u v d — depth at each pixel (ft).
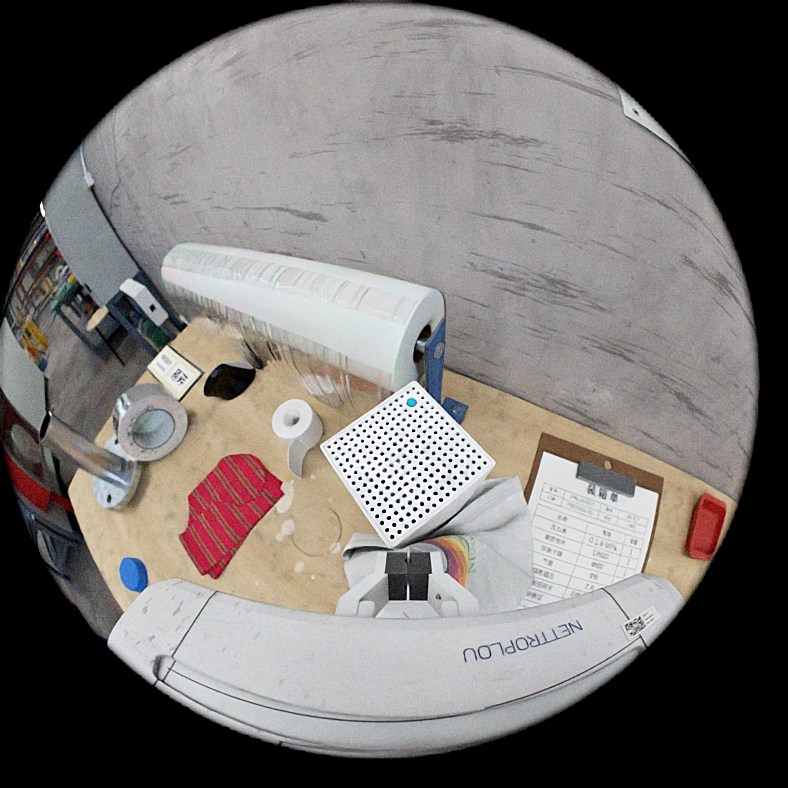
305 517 1.206
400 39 0.401
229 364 1.561
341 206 1.045
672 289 0.554
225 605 0.240
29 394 4.836
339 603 0.288
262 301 0.989
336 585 1.023
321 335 0.890
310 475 1.317
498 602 0.831
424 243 0.999
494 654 0.177
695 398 0.704
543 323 0.976
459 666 0.171
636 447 1.116
